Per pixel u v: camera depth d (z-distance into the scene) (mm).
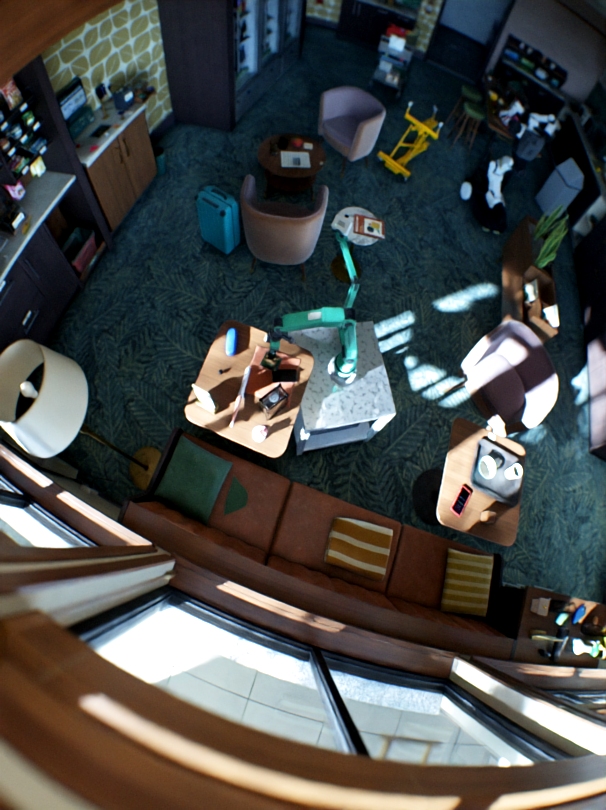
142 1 2080
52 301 2407
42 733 192
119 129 2312
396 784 382
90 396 2512
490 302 3349
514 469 1960
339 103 3240
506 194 4075
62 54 1687
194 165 3418
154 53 2685
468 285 3369
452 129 4140
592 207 3544
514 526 1892
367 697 1360
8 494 1211
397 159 3887
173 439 2021
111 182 2562
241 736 416
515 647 1594
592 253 3429
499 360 2598
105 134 2243
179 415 2576
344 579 1966
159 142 3509
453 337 3130
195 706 447
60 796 149
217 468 1965
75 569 656
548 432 2985
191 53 2791
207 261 3025
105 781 186
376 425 2362
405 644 1454
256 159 3547
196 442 2095
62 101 1898
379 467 2664
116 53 2219
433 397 2908
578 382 3245
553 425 3019
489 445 2007
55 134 1736
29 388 1011
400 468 2683
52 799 140
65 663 365
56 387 1025
